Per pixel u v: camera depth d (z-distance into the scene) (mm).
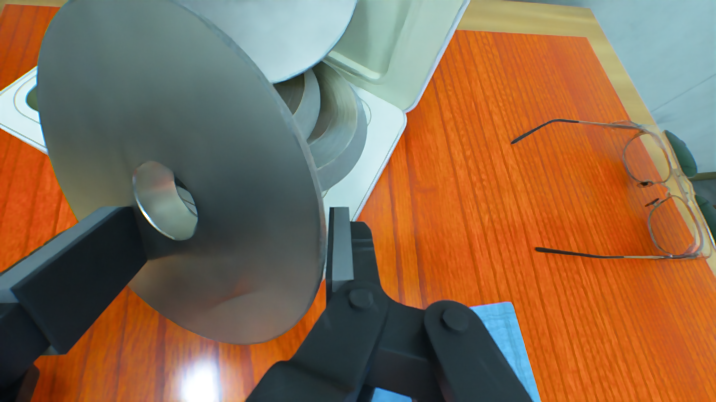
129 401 156
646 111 331
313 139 161
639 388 211
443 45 162
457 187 243
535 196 255
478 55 307
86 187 96
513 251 232
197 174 75
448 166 249
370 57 190
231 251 82
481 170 254
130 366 161
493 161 260
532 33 343
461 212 236
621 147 298
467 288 214
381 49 184
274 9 137
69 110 85
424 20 157
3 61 209
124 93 74
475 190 246
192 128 70
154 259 97
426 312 58
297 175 64
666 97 675
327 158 159
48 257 67
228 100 64
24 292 60
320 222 67
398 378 59
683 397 215
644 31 464
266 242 76
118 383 158
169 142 75
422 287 208
